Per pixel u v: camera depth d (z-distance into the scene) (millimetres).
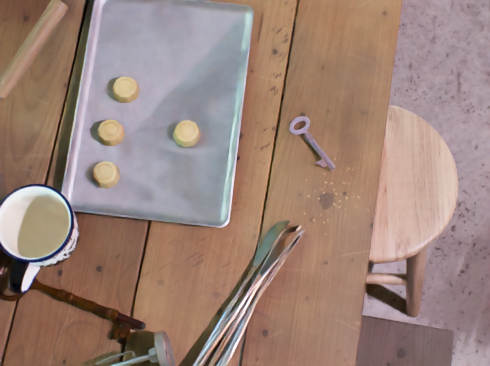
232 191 1122
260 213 1130
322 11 1210
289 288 1103
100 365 1076
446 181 1469
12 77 1073
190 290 1102
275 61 1189
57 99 1172
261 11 1210
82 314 1093
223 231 1123
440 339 1387
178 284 1104
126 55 1186
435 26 2031
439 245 1888
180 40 1193
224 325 1070
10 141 1155
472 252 1884
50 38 1196
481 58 2009
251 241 1120
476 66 2004
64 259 1072
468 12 2041
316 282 1105
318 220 1128
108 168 1126
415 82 1992
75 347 1082
